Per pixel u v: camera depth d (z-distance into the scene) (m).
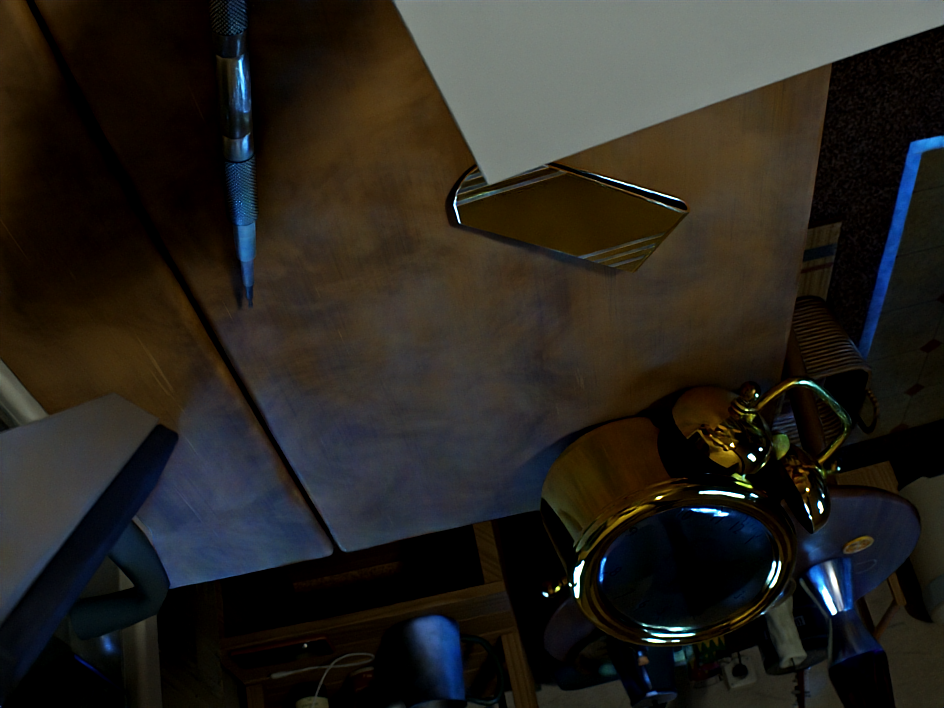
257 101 0.202
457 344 0.277
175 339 0.255
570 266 0.259
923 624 2.550
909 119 1.480
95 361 0.256
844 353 1.694
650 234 0.247
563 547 0.311
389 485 0.331
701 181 0.242
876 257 1.747
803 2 0.073
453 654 1.522
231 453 0.300
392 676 1.668
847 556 1.588
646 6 0.072
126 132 0.201
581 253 0.249
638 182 0.239
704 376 0.311
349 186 0.225
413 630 1.525
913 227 1.694
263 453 0.304
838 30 0.076
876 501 1.432
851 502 1.416
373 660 1.654
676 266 0.266
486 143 0.080
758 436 0.297
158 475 0.079
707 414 0.296
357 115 0.209
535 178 0.228
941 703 2.430
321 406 0.289
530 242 0.244
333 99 0.205
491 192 0.230
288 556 0.359
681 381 0.311
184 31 0.185
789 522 0.320
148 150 0.206
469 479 0.336
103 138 0.208
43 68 0.185
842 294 1.819
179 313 0.248
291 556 0.359
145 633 0.290
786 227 0.261
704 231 0.257
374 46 0.196
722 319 0.289
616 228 0.244
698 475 0.298
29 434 0.068
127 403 0.079
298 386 0.280
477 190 0.229
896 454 2.401
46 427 0.070
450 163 0.225
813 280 1.761
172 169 0.212
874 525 1.505
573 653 1.701
